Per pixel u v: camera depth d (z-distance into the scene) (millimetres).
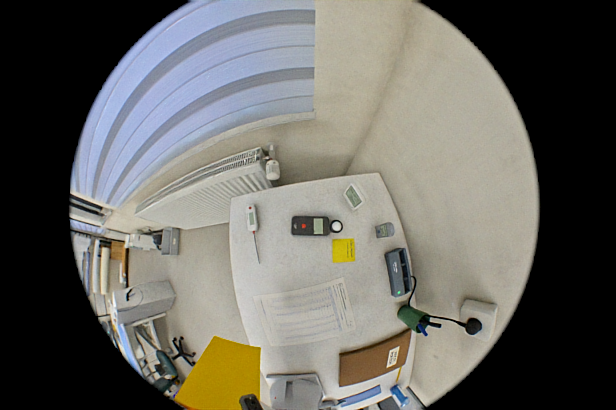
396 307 218
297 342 199
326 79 206
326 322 225
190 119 236
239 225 340
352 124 376
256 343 191
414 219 271
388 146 320
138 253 845
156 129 190
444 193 157
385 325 198
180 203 425
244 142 374
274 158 390
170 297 625
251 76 215
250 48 124
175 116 207
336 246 310
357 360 143
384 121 290
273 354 175
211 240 1034
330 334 207
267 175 356
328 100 275
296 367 152
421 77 88
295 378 120
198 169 375
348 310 236
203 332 577
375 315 219
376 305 233
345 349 178
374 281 264
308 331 215
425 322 118
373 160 433
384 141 331
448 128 100
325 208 354
